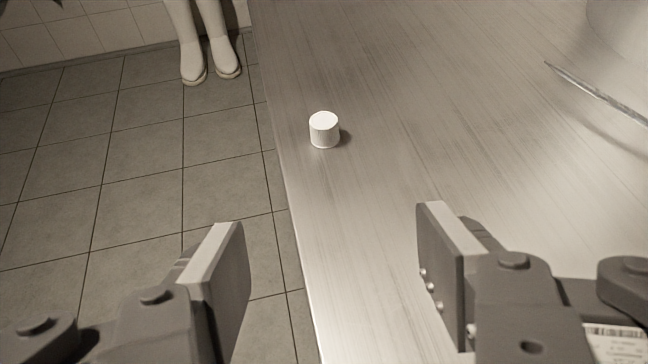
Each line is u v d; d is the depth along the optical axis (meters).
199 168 1.625
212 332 0.089
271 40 0.459
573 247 0.267
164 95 1.954
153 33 2.190
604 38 0.404
